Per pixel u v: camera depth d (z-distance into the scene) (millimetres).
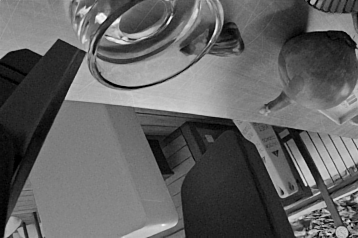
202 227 65
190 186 78
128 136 1439
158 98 278
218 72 266
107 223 1292
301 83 222
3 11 148
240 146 65
